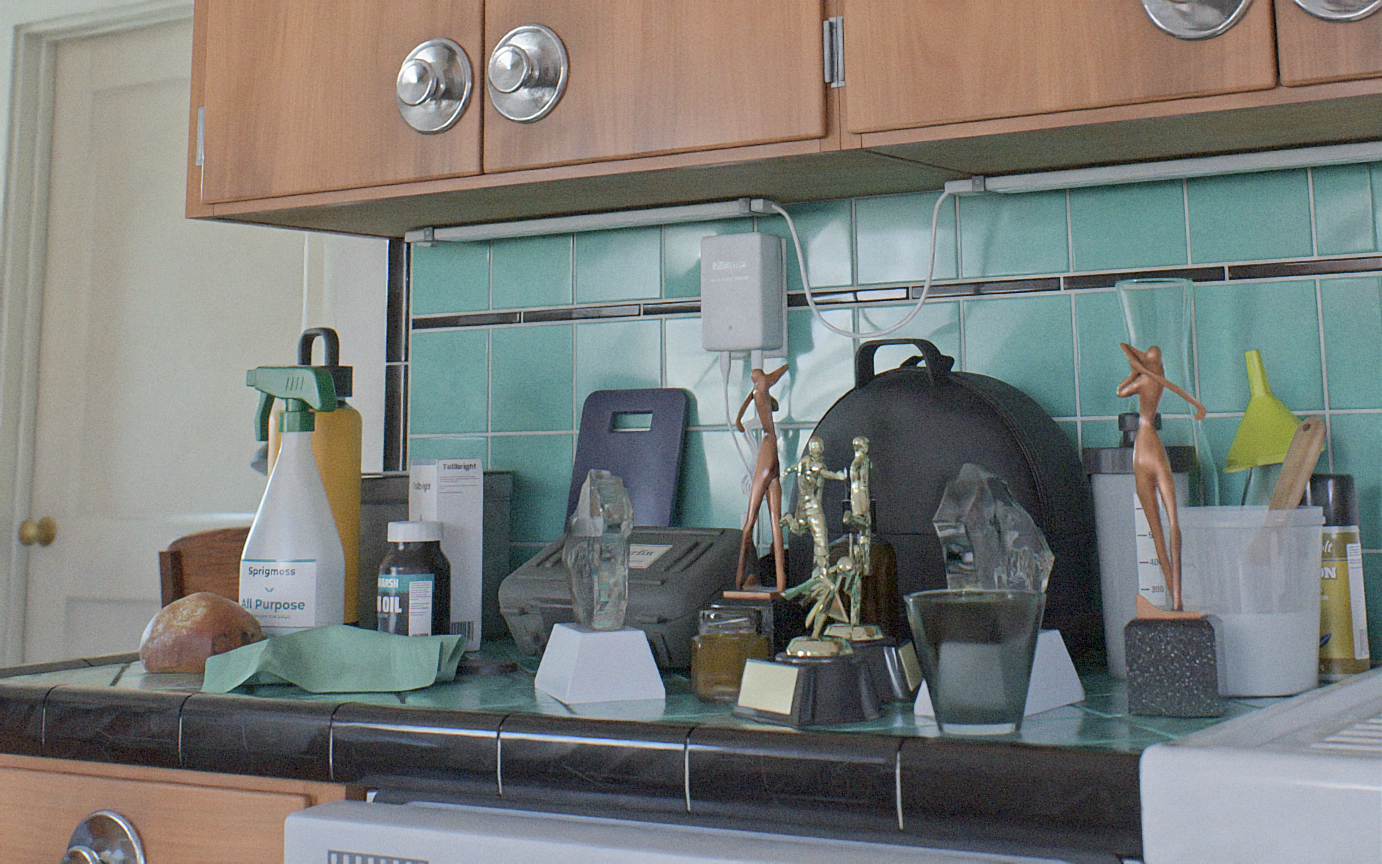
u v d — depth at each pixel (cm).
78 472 433.0
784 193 193.2
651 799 130.8
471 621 189.8
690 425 201.5
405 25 189.6
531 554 208.8
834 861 120.8
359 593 202.8
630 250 208.8
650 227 208.0
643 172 175.0
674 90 172.4
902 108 160.6
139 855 154.8
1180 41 149.5
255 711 149.5
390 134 188.2
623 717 135.9
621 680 150.5
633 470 200.6
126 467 426.1
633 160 174.7
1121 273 180.7
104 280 439.3
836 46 165.8
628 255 208.9
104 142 446.8
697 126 170.5
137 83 442.8
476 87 183.8
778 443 195.9
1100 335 180.8
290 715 147.6
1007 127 156.8
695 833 129.8
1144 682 136.3
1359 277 169.8
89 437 433.4
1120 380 179.1
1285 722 128.6
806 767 125.4
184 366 422.3
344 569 187.4
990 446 166.7
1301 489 153.9
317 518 186.7
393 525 183.3
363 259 228.7
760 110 167.5
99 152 447.1
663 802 130.4
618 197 193.6
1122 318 180.0
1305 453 155.2
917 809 121.2
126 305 434.4
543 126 179.0
